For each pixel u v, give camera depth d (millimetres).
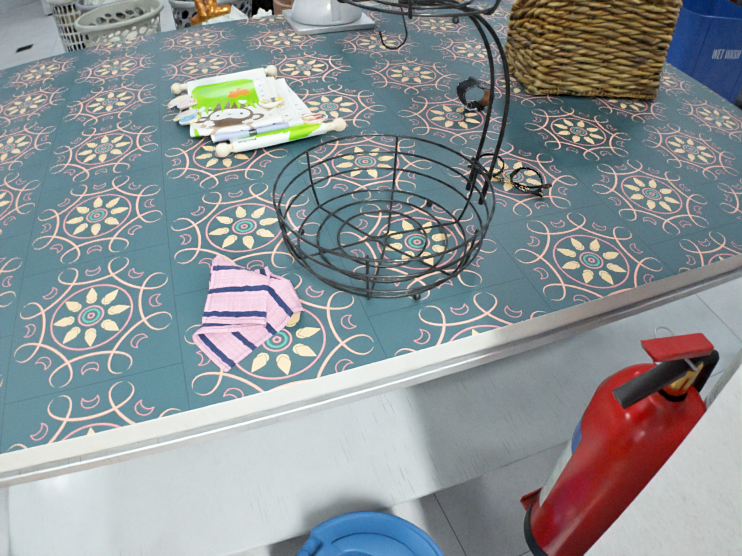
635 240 788
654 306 795
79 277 689
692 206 867
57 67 1263
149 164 896
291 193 838
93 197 824
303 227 778
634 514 394
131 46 1346
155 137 965
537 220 812
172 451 1108
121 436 541
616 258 756
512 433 1176
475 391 1256
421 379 685
